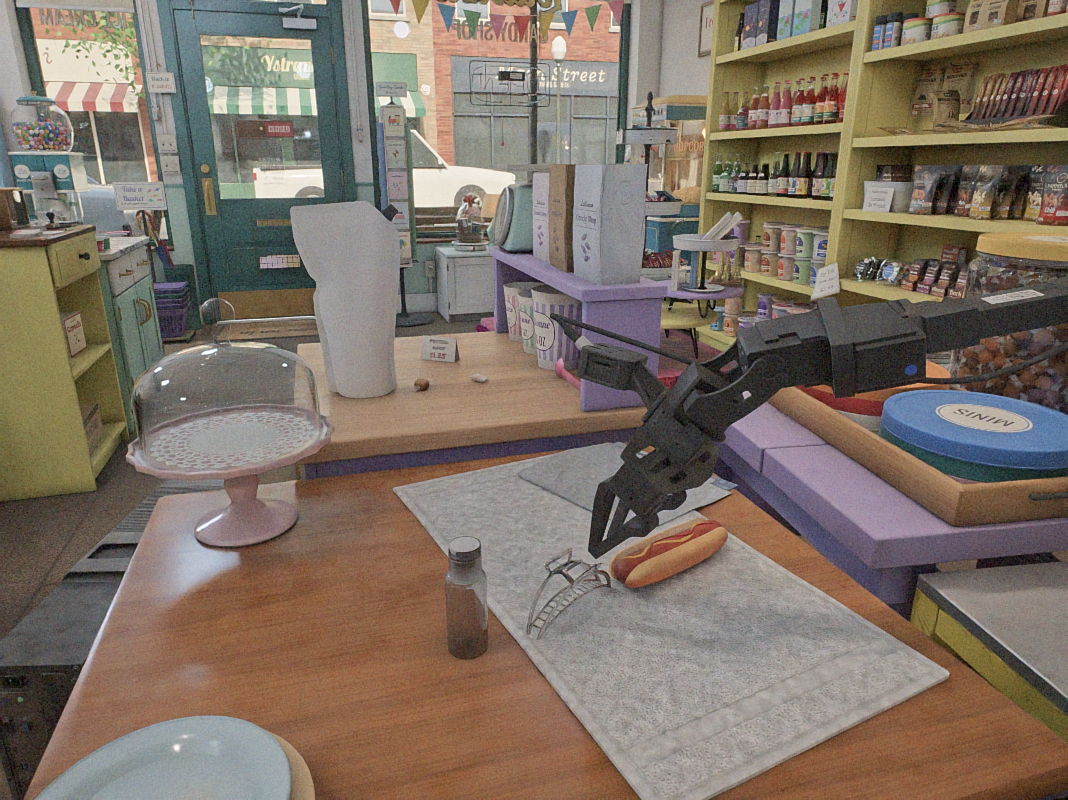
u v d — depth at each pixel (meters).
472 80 5.287
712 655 0.590
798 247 3.714
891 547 0.729
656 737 0.505
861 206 3.403
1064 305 0.476
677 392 0.545
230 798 0.423
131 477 2.749
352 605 0.663
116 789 0.429
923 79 3.223
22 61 4.673
